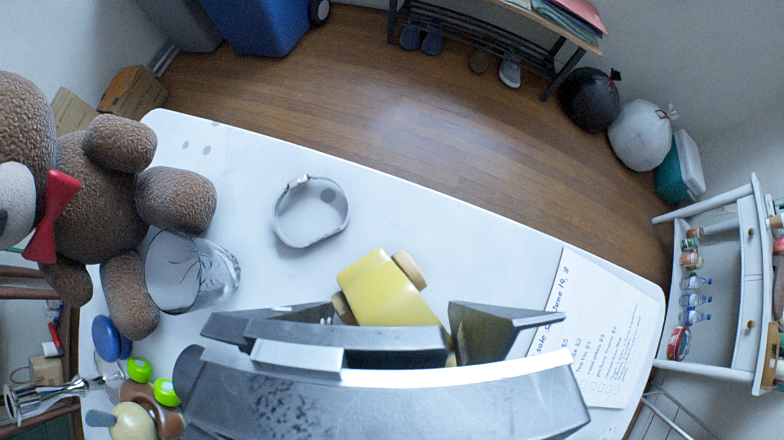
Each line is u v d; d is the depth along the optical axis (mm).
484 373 52
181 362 132
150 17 768
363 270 166
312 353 54
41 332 472
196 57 1163
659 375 748
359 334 60
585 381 174
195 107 1070
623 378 172
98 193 111
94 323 137
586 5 644
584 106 979
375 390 50
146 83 892
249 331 59
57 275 83
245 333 58
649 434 564
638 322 187
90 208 105
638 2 494
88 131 93
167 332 178
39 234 57
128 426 87
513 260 205
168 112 232
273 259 200
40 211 59
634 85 919
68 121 482
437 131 1056
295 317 96
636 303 192
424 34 1201
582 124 1059
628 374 172
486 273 202
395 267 160
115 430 76
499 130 1072
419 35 1197
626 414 161
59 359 504
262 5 753
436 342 57
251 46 1043
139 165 132
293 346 56
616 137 1010
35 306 461
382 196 214
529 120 1095
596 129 1015
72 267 99
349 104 1075
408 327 61
